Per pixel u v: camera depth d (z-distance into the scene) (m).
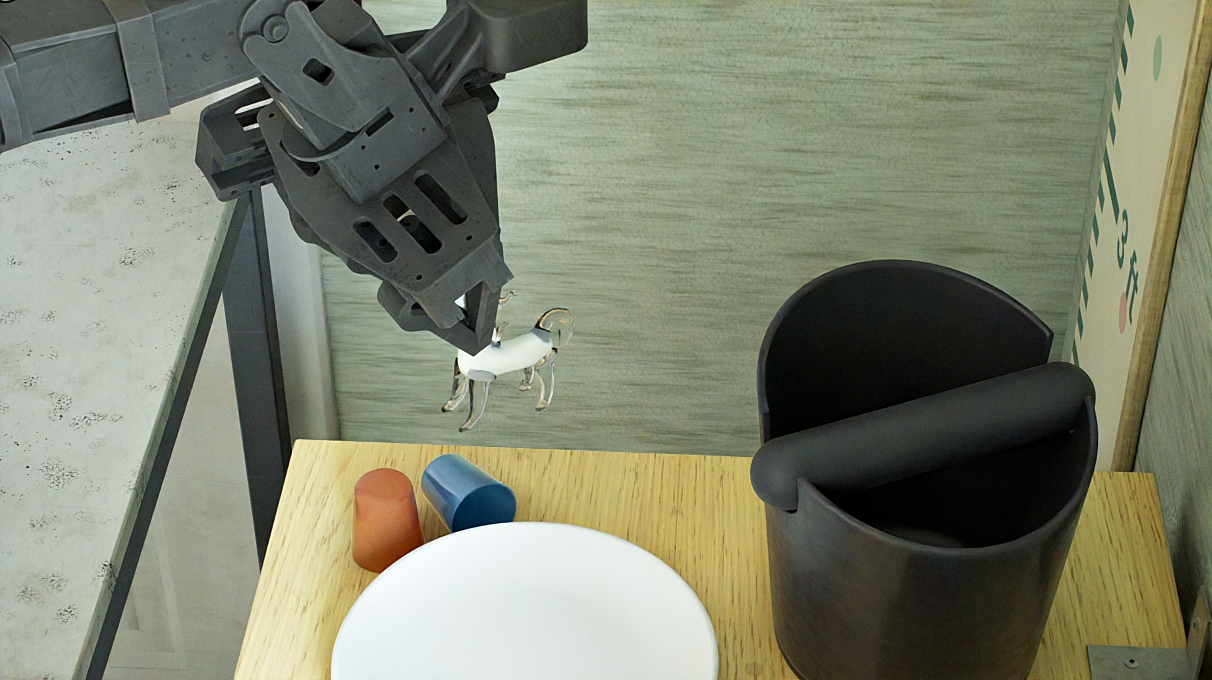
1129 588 1.118
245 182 1.022
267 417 1.626
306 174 0.940
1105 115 1.476
